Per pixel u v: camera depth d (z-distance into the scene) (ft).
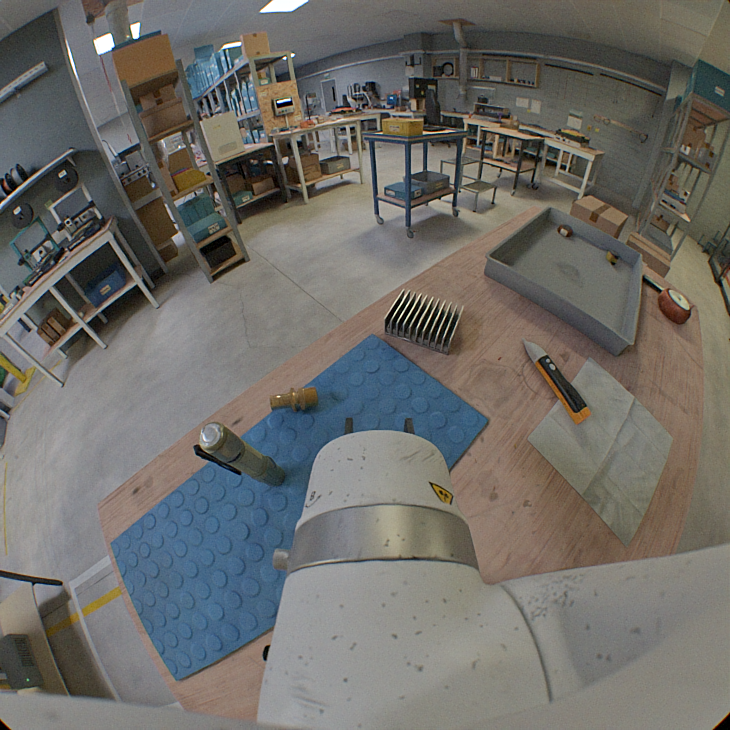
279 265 6.902
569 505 0.756
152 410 4.437
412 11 7.590
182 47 6.788
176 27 4.489
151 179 5.880
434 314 1.310
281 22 7.750
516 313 1.360
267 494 0.905
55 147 2.889
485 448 0.951
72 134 3.053
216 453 0.582
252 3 4.797
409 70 15.120
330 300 5.776
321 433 1.043
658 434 0.811
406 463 0.379
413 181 6.775
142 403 4.557
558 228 1.889
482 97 13.414
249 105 7.509
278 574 0.723
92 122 3.270
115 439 4.060
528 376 1.118
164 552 0.746
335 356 1.290
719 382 3.187
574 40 6.104
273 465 0.838
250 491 0.913
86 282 5.765
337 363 1.245
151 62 2.578
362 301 5.659
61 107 2.303
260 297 6.124
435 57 13.566
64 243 4.612
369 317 1.427
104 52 3.316
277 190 9.452
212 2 3.715
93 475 3.560
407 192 6.083
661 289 1.370
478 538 0.756
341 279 6.204
